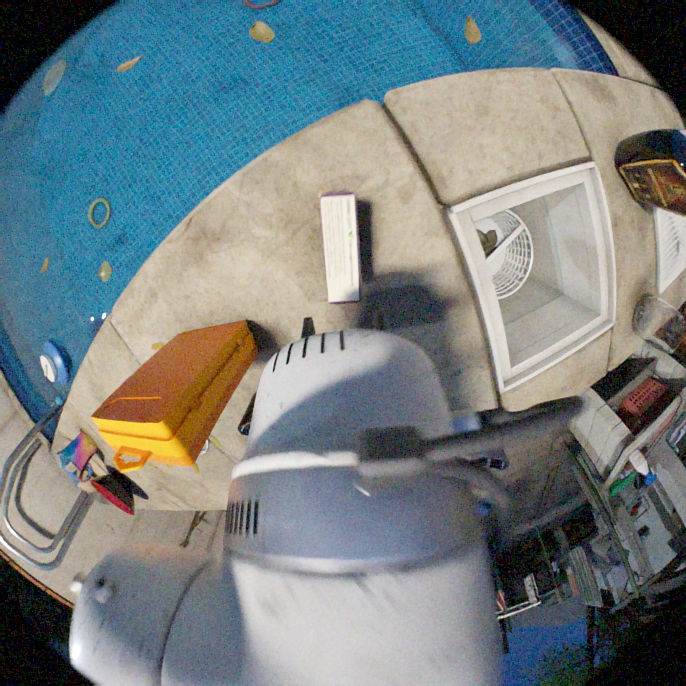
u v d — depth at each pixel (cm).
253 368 31.4
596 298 25.9
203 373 18.5
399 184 20.4
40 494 57.9
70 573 44.4
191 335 27.0
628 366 121.9
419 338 28.4
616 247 19.3
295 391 7.5
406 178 20.0
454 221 21.7
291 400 7.3
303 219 22.5
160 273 25.2
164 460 14.7
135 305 27.3
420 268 24.5
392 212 21.9
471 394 32.2
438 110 15.9
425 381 8.0
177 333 29.3
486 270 25.2
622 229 17.6
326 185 20.8
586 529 307.4
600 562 89.4
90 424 44.6
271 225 22.8
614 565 68.5
